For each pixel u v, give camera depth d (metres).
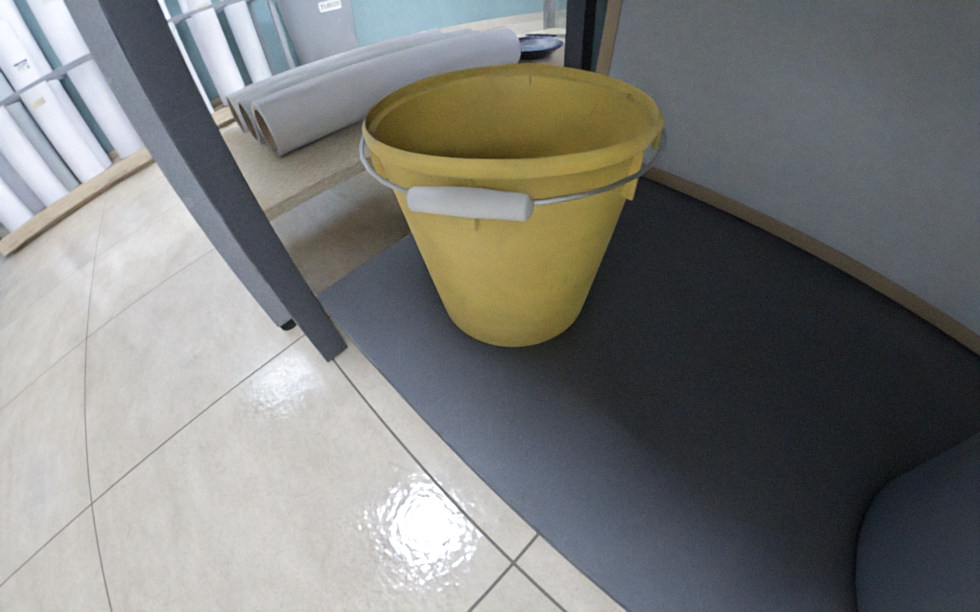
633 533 0.226
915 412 0.246
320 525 0.340
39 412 0.429
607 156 0.170
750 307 0.355
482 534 0.332
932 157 0.248
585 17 0.489
